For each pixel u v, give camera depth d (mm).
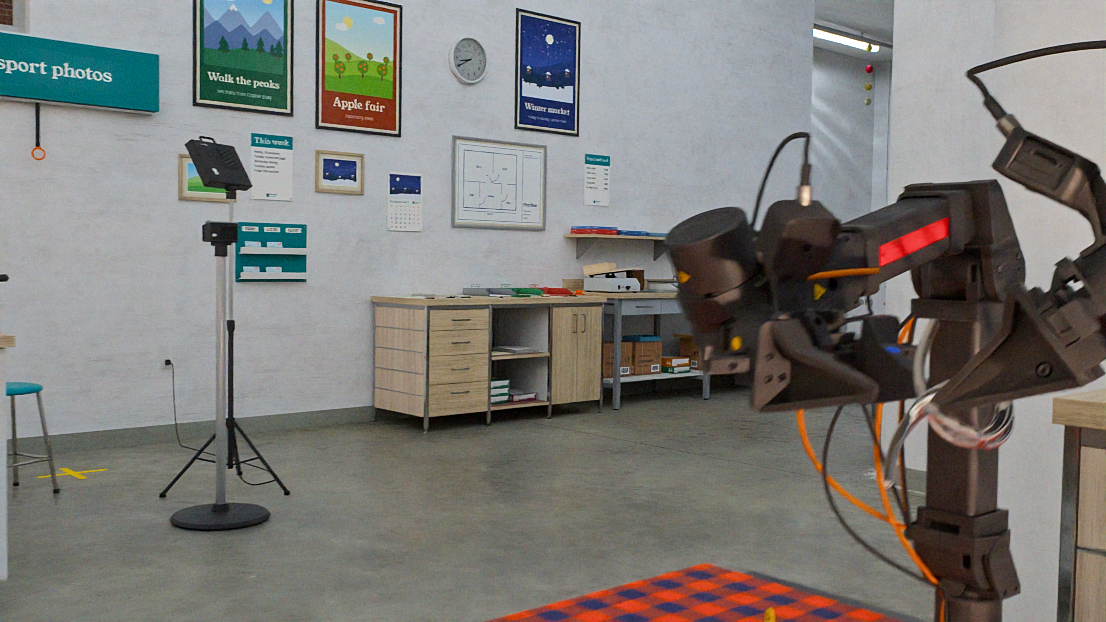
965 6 5181
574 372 7783
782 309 728
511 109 8131
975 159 5183
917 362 620
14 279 5839
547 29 8325
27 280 5884
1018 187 3201
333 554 4068
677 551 4187
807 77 10665
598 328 7927
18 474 5446
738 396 9120
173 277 6433
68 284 6030
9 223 5810
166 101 6356
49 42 5834
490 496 5109
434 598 3559
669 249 771
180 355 6483
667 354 9449
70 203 6017
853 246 843
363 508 4824
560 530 4485
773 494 5252
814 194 14948
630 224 9060
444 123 7719
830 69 15071
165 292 6404
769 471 5835
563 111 8477
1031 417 3151
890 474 592
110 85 6061
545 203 8383
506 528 4504
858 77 15553
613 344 8396
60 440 6036
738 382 10028
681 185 9472
